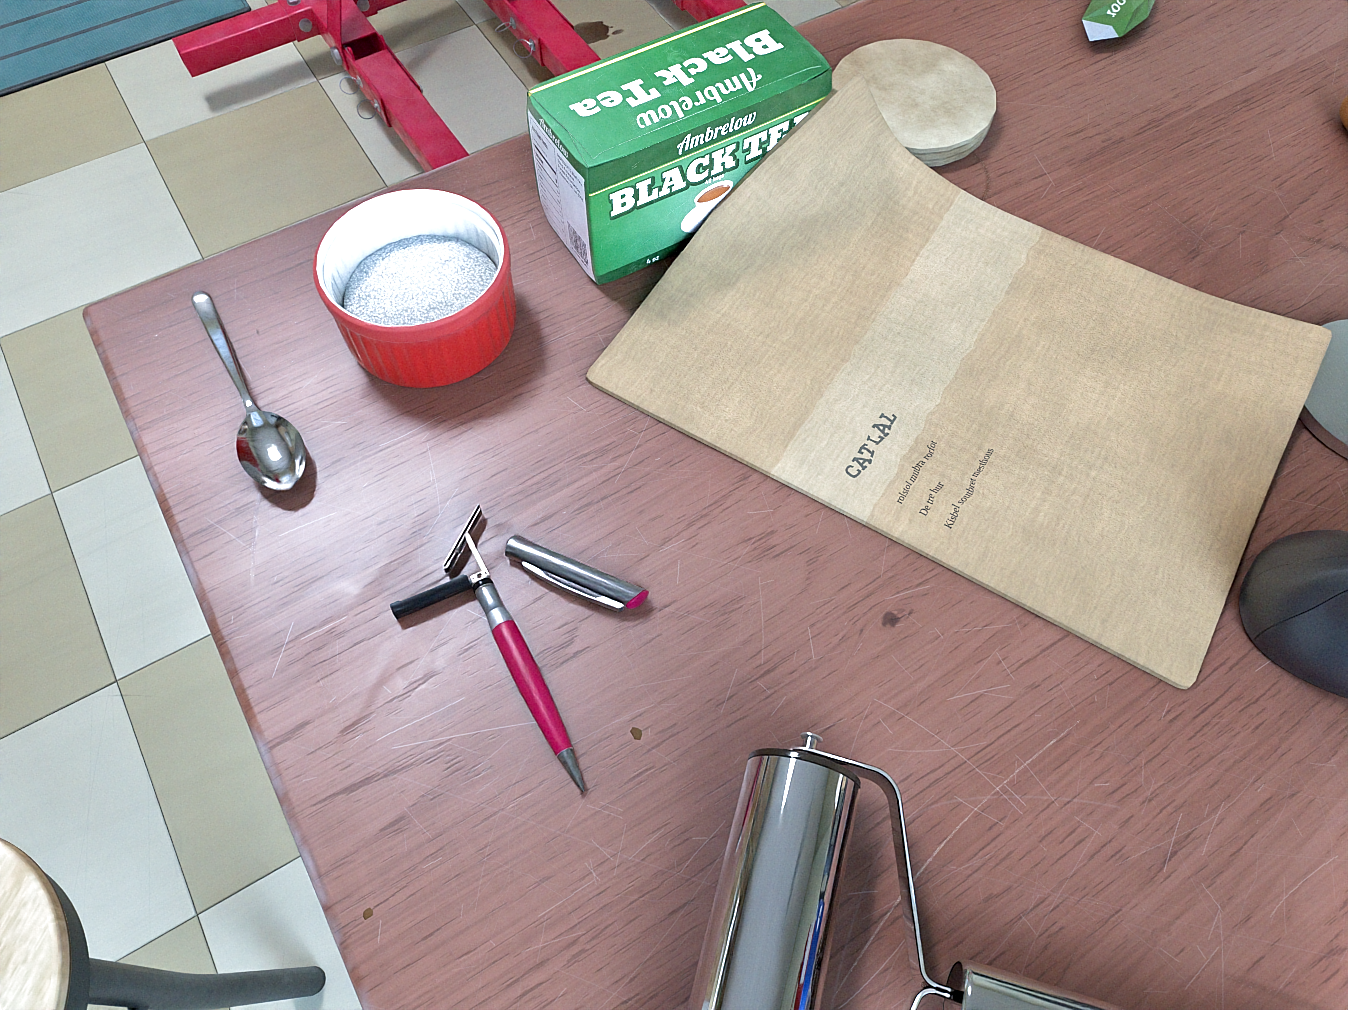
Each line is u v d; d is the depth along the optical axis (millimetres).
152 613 1221
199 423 460
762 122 470
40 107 1683
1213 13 617
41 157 1622
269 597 416
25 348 1426
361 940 351
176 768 1127
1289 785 379
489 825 370
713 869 363
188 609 1224
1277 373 466
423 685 397
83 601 1229
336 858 364
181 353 480
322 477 446
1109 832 370
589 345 484
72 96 1697
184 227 1546
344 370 476
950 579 422
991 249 513
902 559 427
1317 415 455
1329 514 439
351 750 384
